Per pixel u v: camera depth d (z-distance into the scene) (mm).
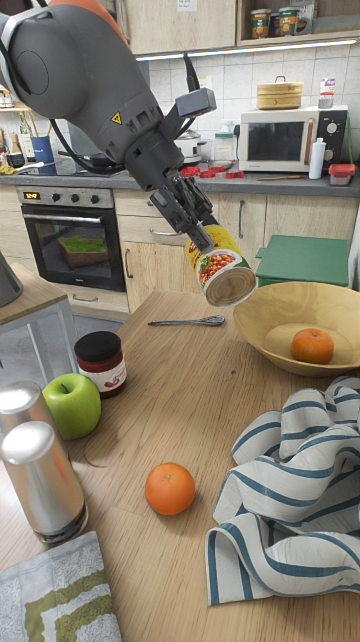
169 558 353
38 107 466
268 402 519
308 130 1591
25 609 312
